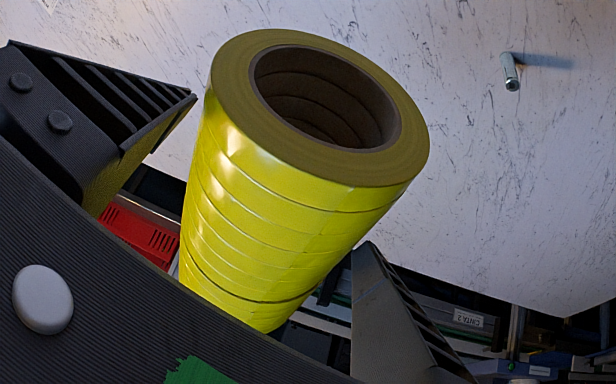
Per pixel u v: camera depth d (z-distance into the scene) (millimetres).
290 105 136
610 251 489
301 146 84
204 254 125
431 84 375
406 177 92
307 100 135
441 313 1270
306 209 88
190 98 98
